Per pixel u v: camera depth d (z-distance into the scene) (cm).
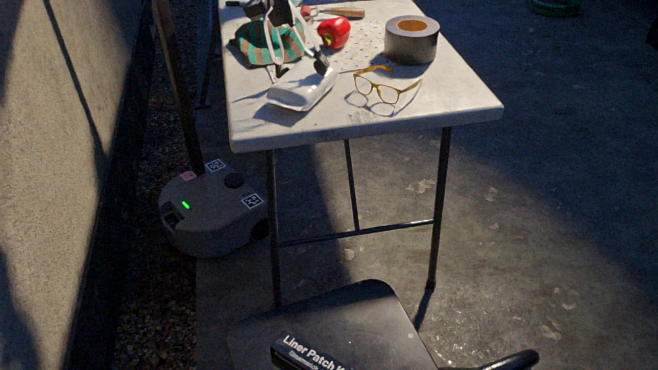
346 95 119.0
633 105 251.5
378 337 102.5
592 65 283.7
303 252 181.5
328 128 109.2
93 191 158.0
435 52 130.6
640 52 294.6
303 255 180.4
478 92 119.0
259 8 103.6
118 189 182.0
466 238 185.3
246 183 186.1
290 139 108.5
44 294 114.0
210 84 275.0
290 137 108.3
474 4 354.1
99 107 177.1
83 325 131.2
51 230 122.6
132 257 181.1
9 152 107.0
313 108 114.9
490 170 214.8
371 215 195.3
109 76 196.3
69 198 137.2
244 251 182.4
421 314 160.7
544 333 154.8
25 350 102.0
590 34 314.1
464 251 180.5
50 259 119.8
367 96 118.5
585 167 215.2
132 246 185.2
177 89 166.8
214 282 171.9
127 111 212.4
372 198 202.7
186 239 172.5
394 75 125.9
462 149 226.4
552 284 168.8
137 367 148.5
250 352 100.5
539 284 168.9
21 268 105.1
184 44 313.5
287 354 86.6
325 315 106.7
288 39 136.3
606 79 271.5
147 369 148.0
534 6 340.1
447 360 148.5
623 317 158.6
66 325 123.6
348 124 109.9
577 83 268.8
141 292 169.3
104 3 204.4
